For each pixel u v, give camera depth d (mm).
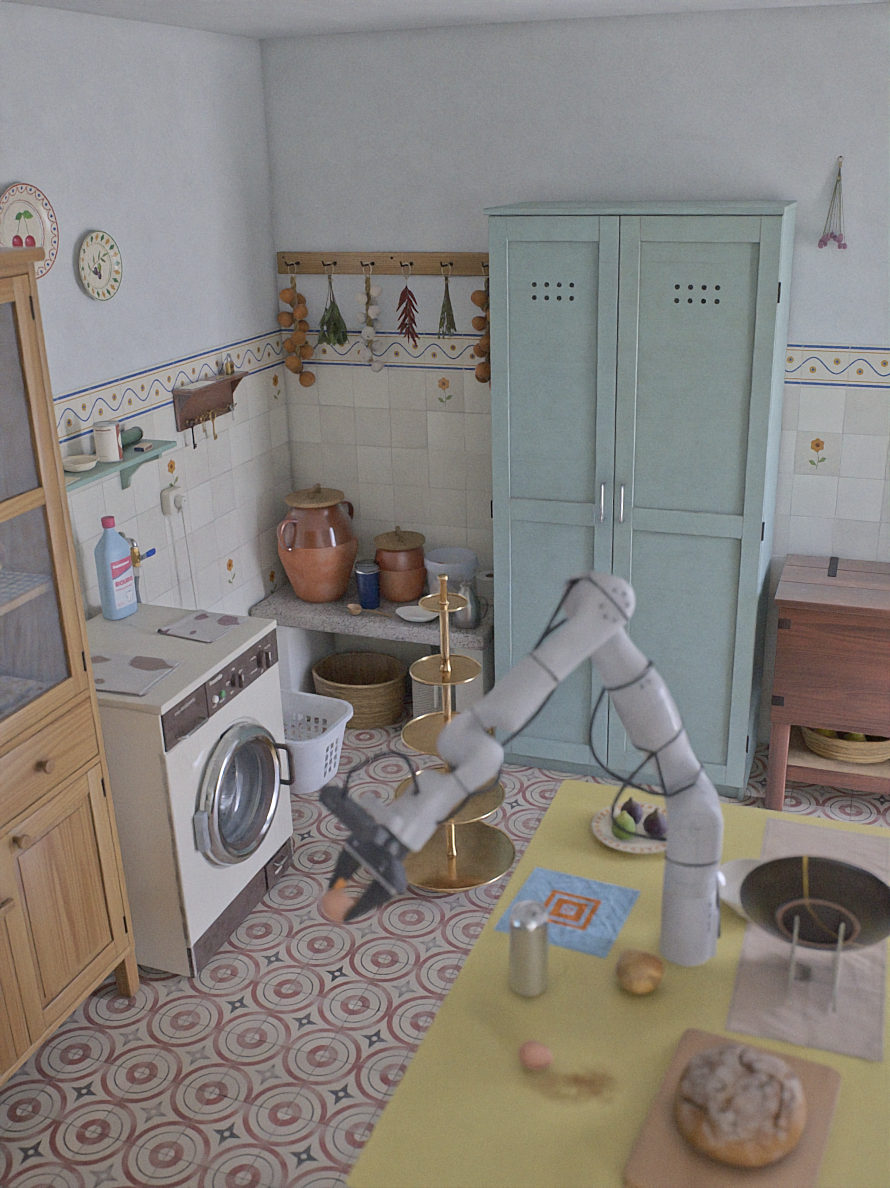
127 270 3524
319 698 4271
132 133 3473
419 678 3310
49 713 2668
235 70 3968
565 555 3876
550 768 4211
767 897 1945
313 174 4200
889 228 3612
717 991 1970
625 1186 1595
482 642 4122
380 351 4345
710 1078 1646
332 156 4152
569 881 2280
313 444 4579
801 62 3536
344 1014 3033
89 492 3457
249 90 4067
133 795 2987
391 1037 2949
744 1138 1569
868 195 3601
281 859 3565
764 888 1940
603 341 3578
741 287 3391
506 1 3257
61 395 3292
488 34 3824
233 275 4099
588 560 3854
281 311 4432
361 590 4346
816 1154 1611
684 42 3630
